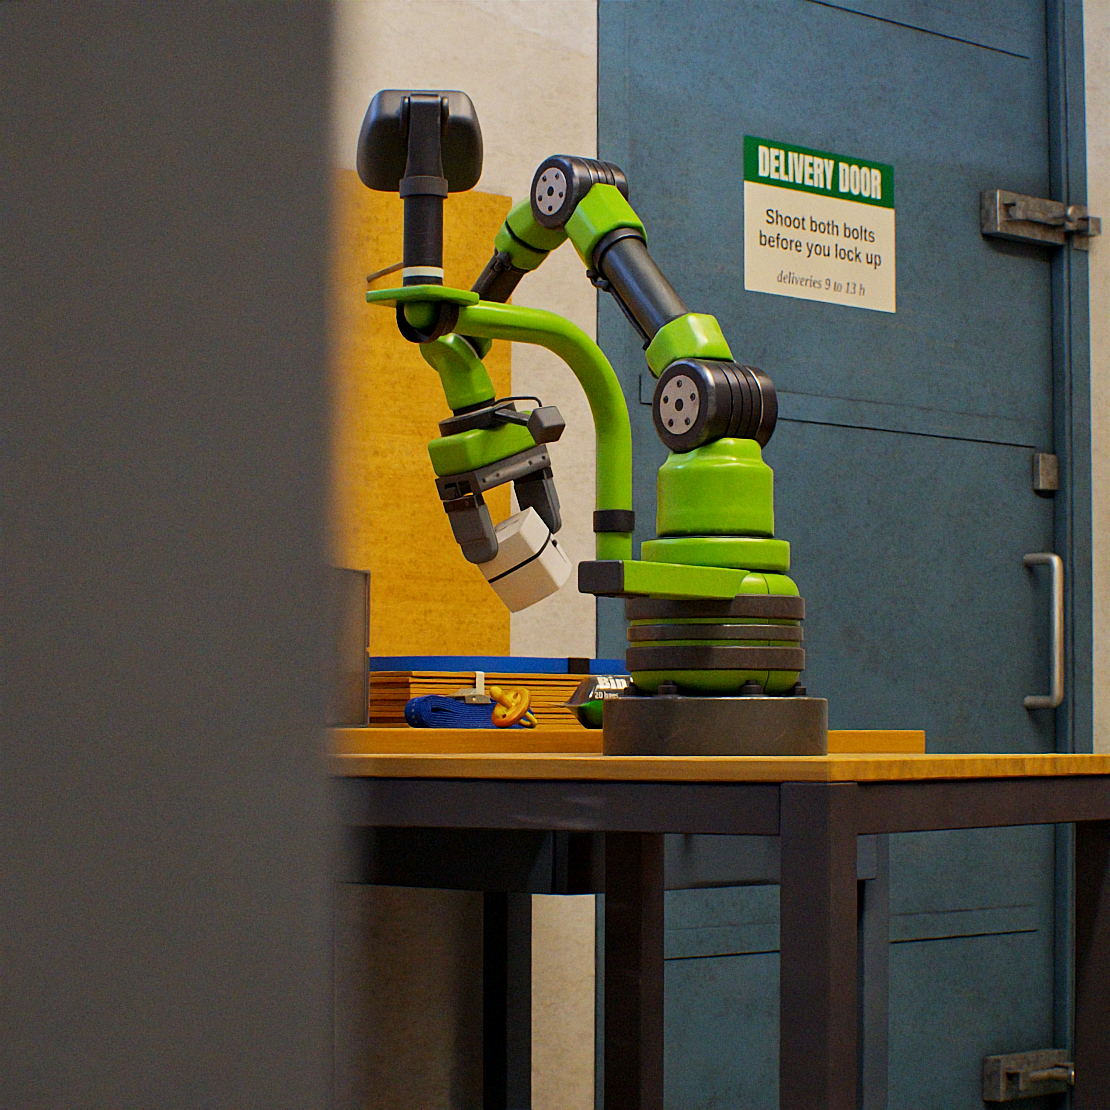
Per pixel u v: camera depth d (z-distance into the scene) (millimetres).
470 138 2210
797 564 3981
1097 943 2483
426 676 2986
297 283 205
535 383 3634
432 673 2990
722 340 2486
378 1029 3413
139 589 194
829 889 2100
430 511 3491
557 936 3614
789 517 3975
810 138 4042
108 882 191
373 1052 3406
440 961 3483
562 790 2234
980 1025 4206
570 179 2583
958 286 4247
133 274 195
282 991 201
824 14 4076
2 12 189
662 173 3840
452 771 2289
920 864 4129
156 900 194
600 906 3661
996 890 4243
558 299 3667
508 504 3577
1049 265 4399
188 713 197
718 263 3904
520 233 2642
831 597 4025
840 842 2114
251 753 200
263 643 201
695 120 3887
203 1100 196
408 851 2930
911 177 4187
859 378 4087
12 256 189
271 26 204
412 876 2924
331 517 206
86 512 192
